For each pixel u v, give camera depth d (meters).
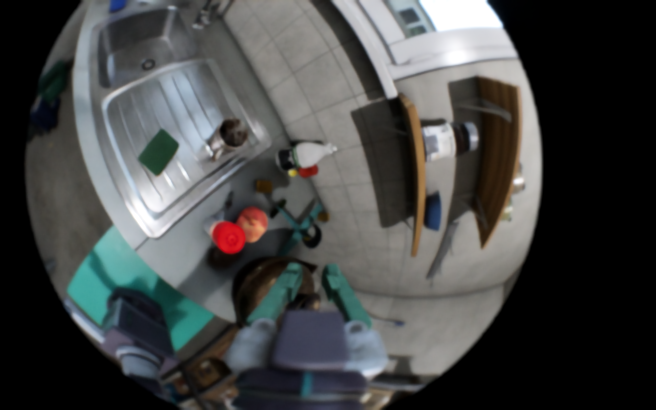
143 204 0.233
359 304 0.078
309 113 0.488
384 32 0.229
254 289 0.236
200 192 0.339
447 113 0.216
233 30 0.435
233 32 0.441
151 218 0.240
